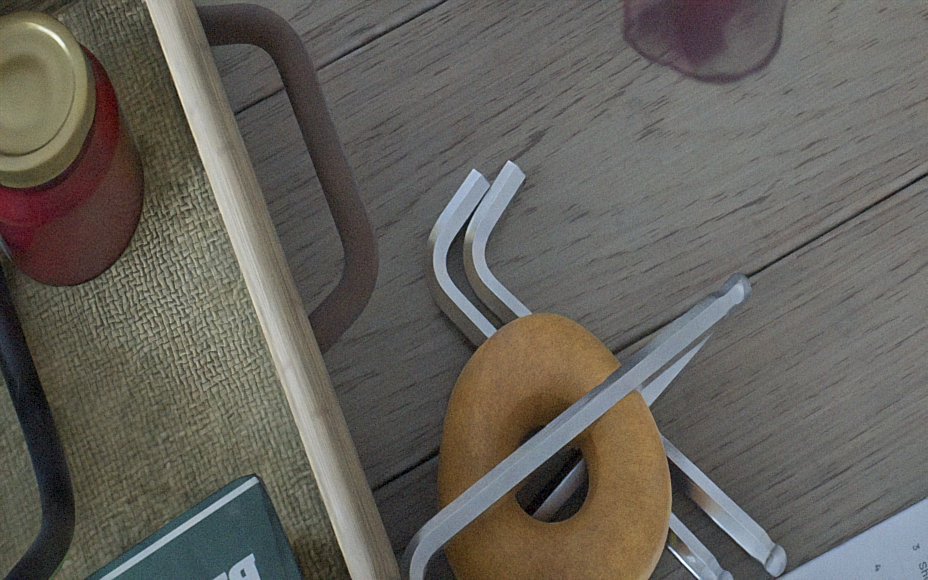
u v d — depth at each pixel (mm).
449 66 1124
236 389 1054
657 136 1114
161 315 1065
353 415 1073
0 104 991
